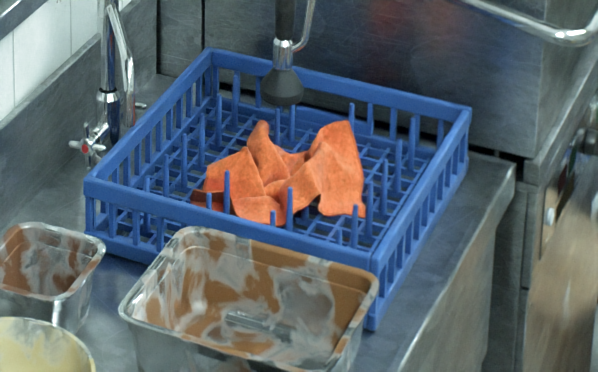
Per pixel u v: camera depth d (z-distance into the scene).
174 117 3.268
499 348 3.245
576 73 3.348
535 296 3.252
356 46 3.216
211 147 3.151
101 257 2.657
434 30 3.134
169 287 2.668
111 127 3.091
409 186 3.030
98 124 3.082
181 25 3.376
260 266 2.681
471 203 2.997
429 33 3.140
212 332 2.684
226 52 3.237
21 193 2.982
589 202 3.629
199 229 2.720
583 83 3.366
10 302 2.609
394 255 2.730
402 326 2.694
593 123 3.507
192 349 2.490
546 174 3.163
